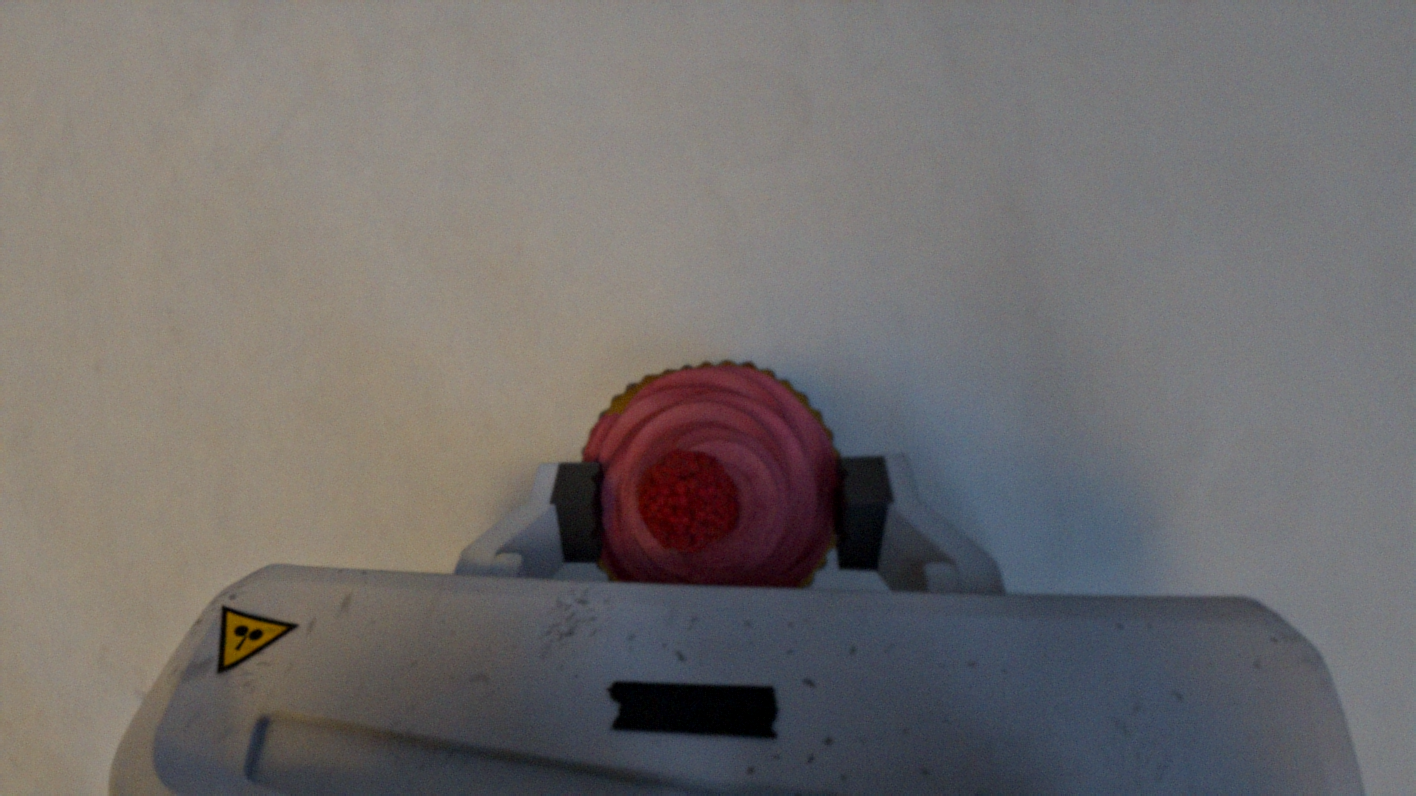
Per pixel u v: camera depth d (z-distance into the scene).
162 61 0.338
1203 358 0.072
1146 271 0.083
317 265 0.296
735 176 0.174
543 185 0.223
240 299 0.328
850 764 0.064
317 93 0.281
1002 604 0.061
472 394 0.256
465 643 0.117
